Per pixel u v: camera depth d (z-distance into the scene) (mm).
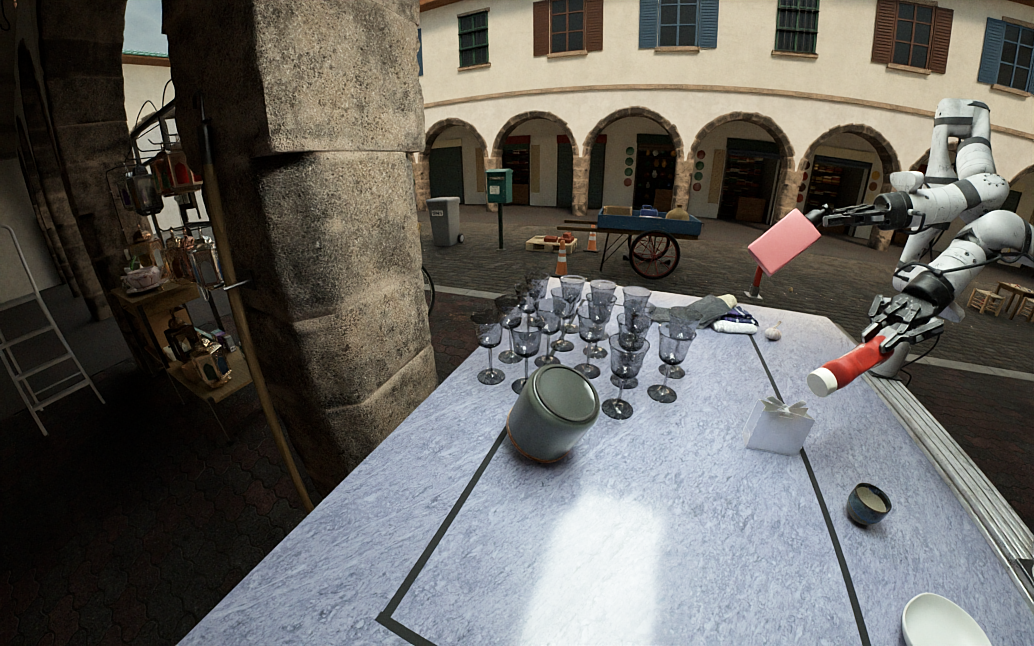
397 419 963
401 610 357
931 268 388
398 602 366
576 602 369
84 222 1564
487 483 556
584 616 351
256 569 379
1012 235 308
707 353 938
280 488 1336
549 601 372
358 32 588
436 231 5851
